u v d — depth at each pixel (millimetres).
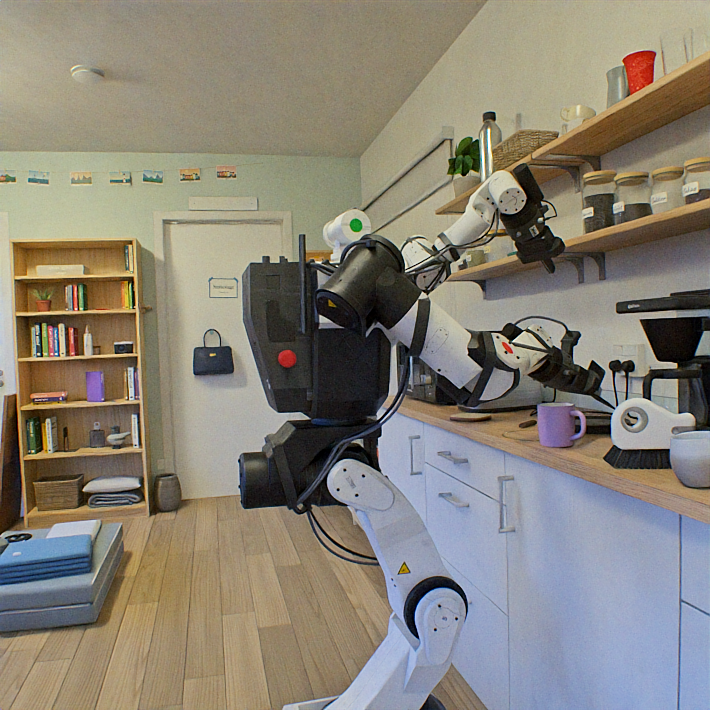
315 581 2842
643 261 1657
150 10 2427
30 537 3050
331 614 2486
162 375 4306
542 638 1339
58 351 3943
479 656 1680
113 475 4142
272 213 4475
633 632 1032
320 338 1111
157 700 1893
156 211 4283
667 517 946
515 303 2383
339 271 990
